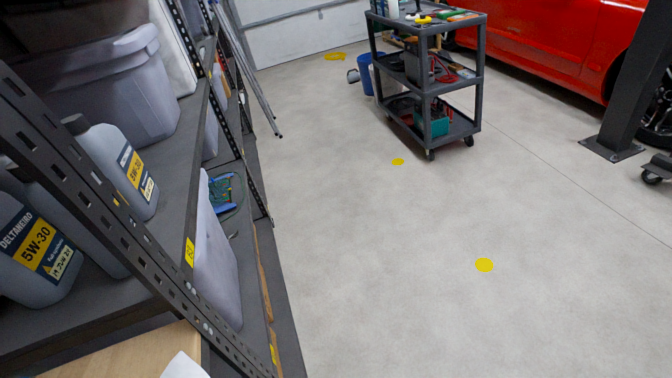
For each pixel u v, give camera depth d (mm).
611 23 1882
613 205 1643
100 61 730
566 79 2337
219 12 2144
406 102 2613
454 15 1776
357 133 2669
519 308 1326
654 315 1190
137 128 885
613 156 1892
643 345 1120
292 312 1511
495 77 3094
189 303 495
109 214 365
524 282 1413
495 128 2399
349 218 1932
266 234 1845
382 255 1683
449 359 1225
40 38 959
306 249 1803
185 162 798
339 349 1336
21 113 286
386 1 1902
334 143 2610
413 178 2111
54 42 974
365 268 1639
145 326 747
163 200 683
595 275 1364
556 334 1210
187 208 650
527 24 2487
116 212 381
